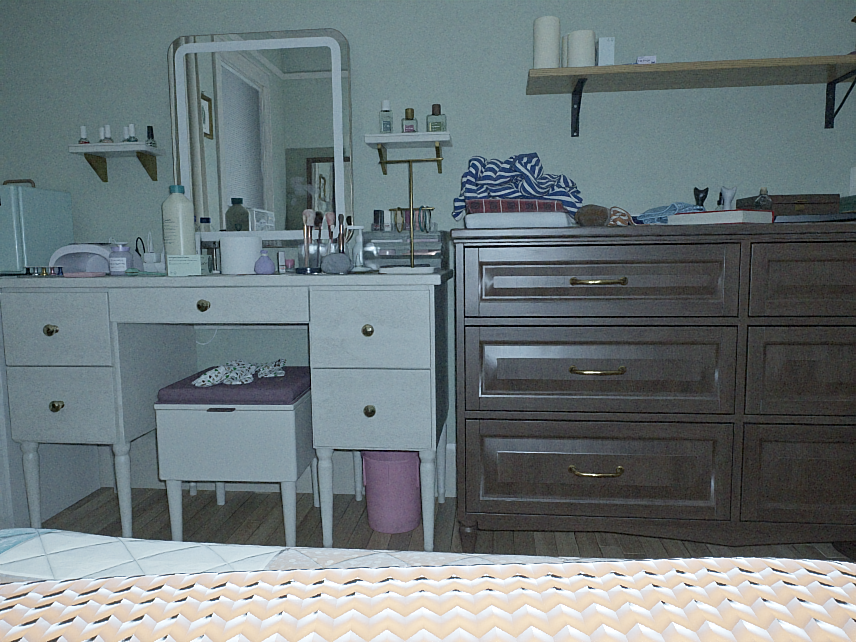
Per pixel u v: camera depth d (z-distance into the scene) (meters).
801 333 1.446
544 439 1.544
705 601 0.240
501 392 1.543
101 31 2.045
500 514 1.570
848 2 1.800
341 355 1.575
